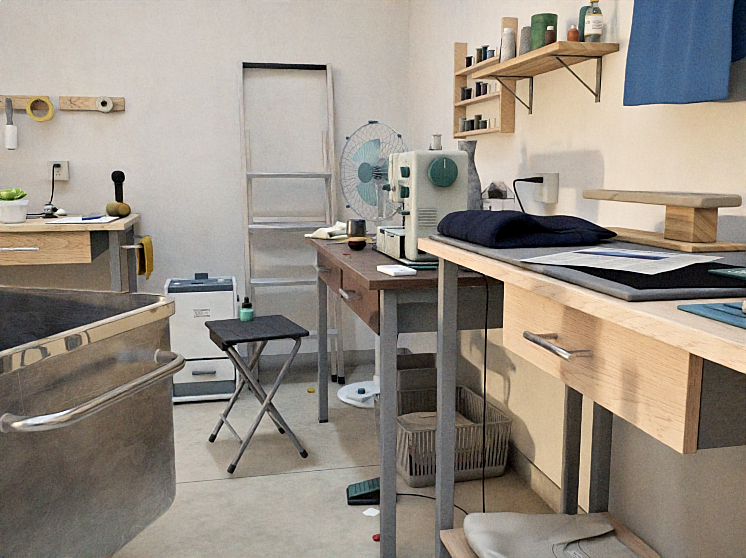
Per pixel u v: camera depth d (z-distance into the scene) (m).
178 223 3.421
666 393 0.793
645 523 1.678
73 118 3.255
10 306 1.823
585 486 1.950
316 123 3.492
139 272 2.888
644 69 1.474
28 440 1.231
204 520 2.068
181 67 3.322
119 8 3.229
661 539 1.618
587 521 1.620
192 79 3.340
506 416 2.363
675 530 1.567
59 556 1.318
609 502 1.831
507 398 2.461
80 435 1.361
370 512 2.113
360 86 3.512
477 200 2.236
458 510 2.128
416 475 2.312
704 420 0.771
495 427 2.441
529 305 1.134
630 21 1.670
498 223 1.272
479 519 1.570
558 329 1.039
